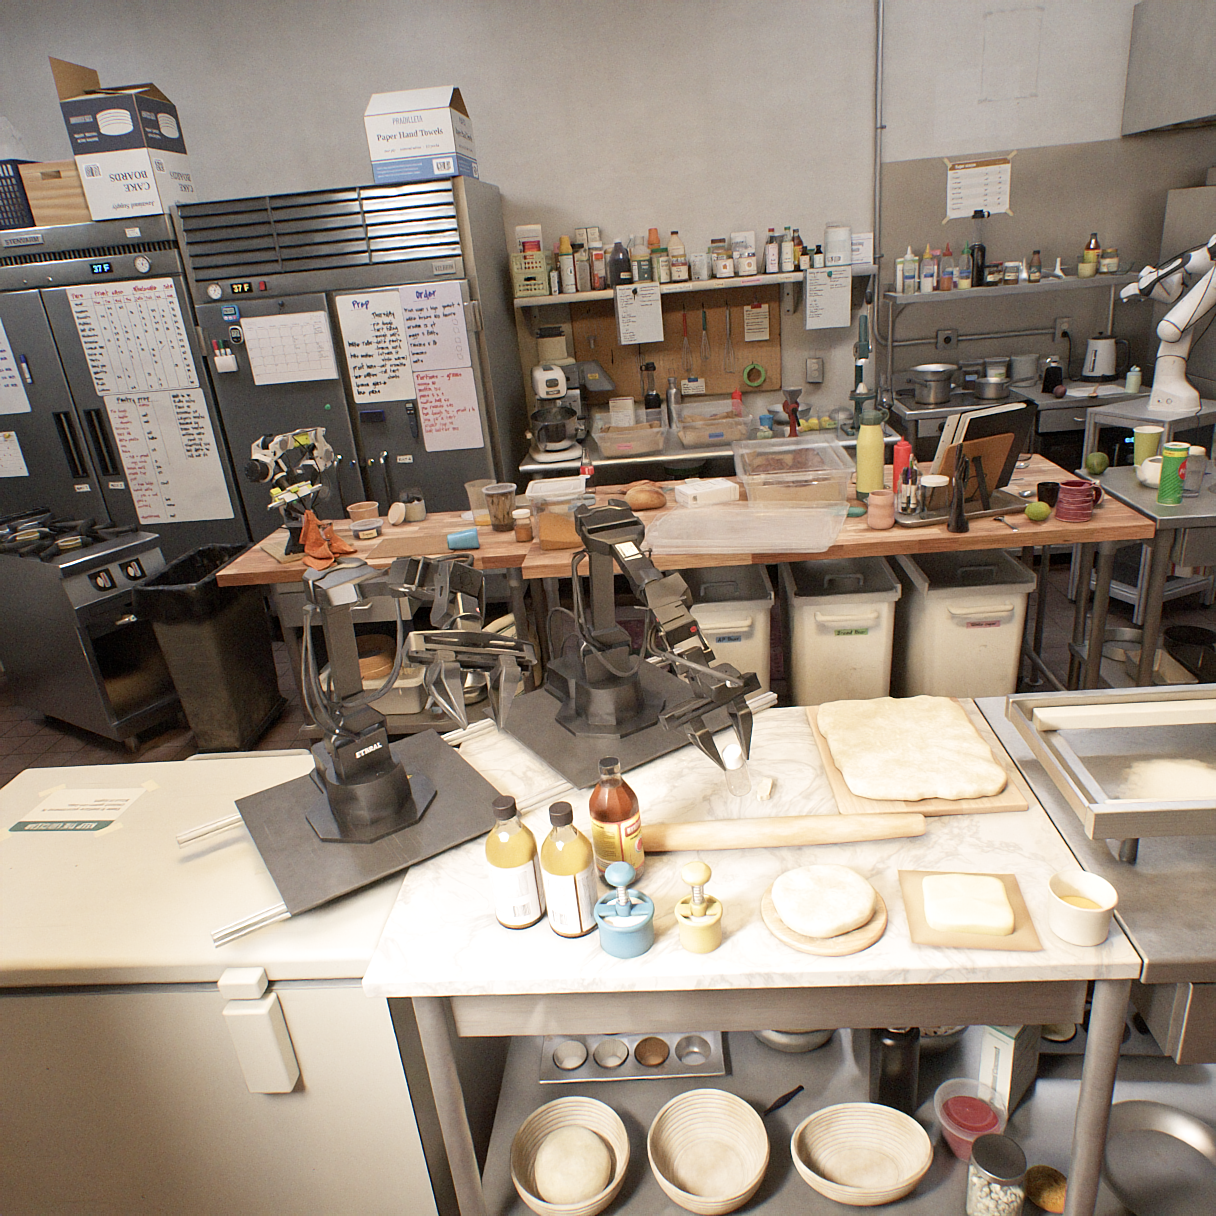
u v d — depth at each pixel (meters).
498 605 4.996
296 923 1.382
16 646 3.854
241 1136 1.477
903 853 1.353
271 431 4.277
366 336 4.082
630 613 4.715
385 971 1.222
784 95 4.485
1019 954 1.150
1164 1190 1.499
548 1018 1.318
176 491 4.447
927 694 3.052
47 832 1.681
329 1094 1.428
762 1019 1.296
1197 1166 1.531
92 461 4.426
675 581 1.349
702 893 1.230
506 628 3.204
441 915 1.317
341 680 1.431
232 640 3.496
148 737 3.900
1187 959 1.120
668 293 4.843
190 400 4.270
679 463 4.765
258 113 4.649
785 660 3.536
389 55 4.517
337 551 3.024
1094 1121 1.284
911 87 4.441
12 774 3.703
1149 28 4.139
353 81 4.569
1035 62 4.372
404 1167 1.483
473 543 2.977
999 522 2.704
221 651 3.410
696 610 2.954
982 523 2.709
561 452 4.478
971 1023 1.276
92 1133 1.495
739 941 1.215
